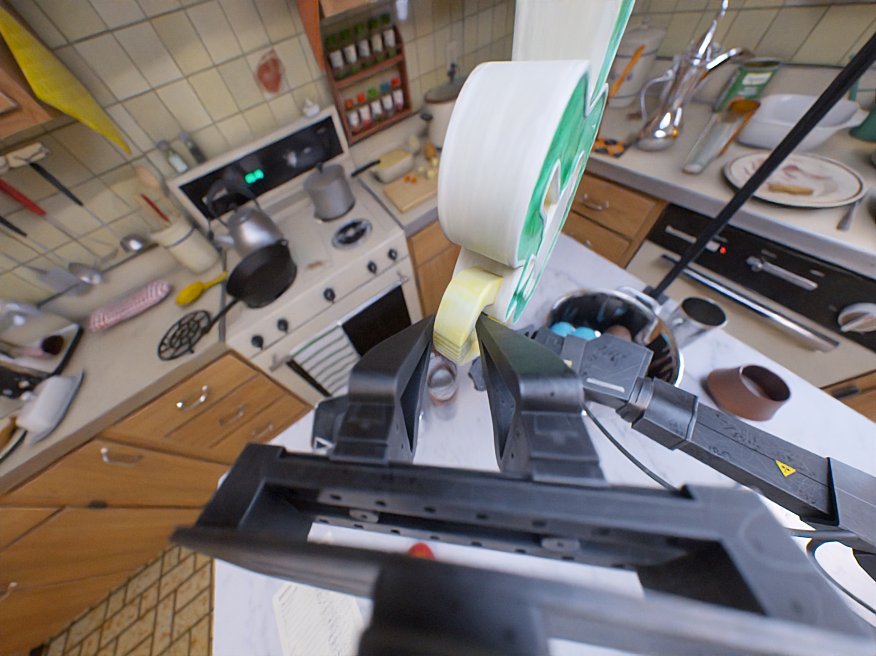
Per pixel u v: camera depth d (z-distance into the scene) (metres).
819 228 0.549
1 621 0.885
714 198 0.658
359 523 0.078
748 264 0.669
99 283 0.913
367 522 0.076
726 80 0.876
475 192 0.091
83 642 1.148
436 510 0.060
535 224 0.115
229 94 0.833
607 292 0.522
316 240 0.955
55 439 0.644
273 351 0.852
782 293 0.637
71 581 0.970
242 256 0.917
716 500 0.051
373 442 0.068
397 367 0.079
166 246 0.863
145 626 1.136
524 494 0.056
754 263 0.657
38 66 0.519
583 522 0.051
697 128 0.853
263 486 0.064
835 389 0.635
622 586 0.374
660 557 0.063
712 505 0.050
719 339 0.541
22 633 0.978
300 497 0.069
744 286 0.694
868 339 0.555
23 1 0.571
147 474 0.877
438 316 0.117
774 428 0.441
